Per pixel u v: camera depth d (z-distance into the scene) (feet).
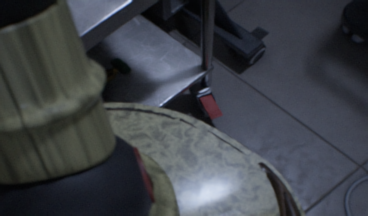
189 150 2.527
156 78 5.486
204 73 5.489
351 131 6.209
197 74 5.485
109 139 1.701
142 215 1.798
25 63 1.425
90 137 1.626
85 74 1.563
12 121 1.490
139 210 1.773
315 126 6.231
